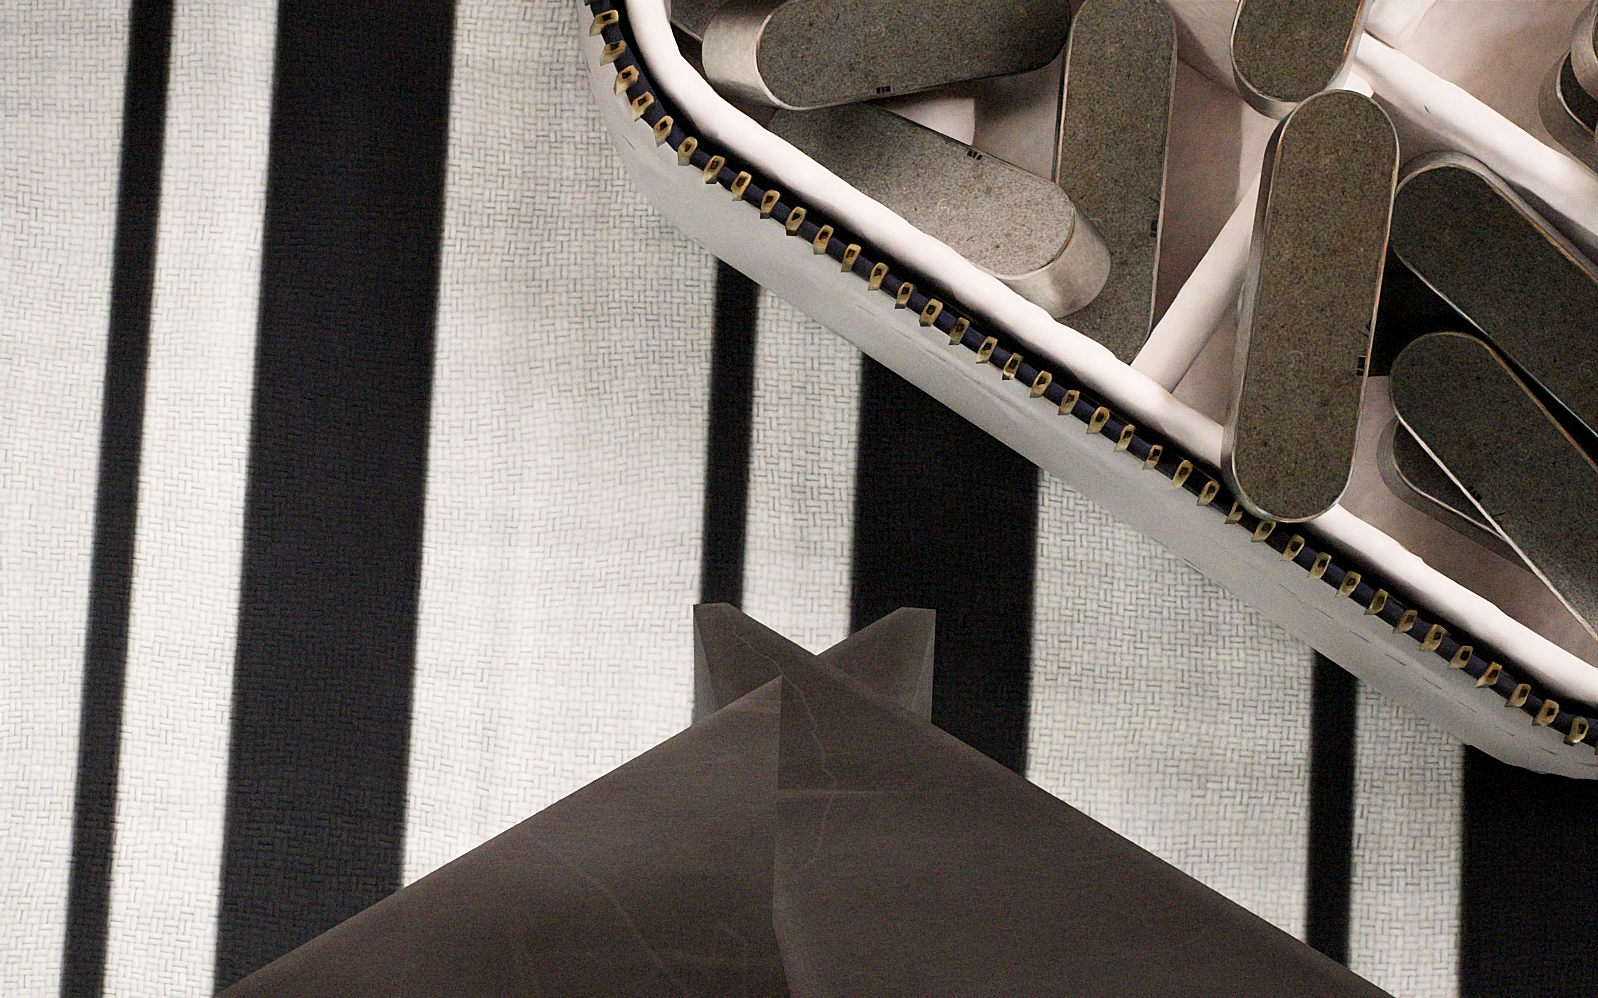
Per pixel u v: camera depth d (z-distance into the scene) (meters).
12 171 0.251
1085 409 0.216
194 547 0.248
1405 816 0.243
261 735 0.246
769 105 0.226
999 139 0.243
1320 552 0.218
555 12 0.252
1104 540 0.246
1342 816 0.243
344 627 0.247
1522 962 0.242
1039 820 0.112
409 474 0.248
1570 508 0.218
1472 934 0.242
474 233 0.250
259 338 0.249
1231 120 0.242
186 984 0.244
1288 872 0.243
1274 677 0.245
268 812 0.245
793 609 0.246
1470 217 0.215
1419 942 0.242
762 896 0.105
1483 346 0.217
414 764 0.245
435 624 0.247
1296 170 0.208
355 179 0.250
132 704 0.246
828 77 0.226
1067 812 0.112
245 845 0.245
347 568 0.247
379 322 0.249
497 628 0.246
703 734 0.122
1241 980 0.096
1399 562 0.214
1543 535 0.218
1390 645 0.220
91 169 0.251
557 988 0.096
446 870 0.106
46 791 0.246
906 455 0.247
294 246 0.250
